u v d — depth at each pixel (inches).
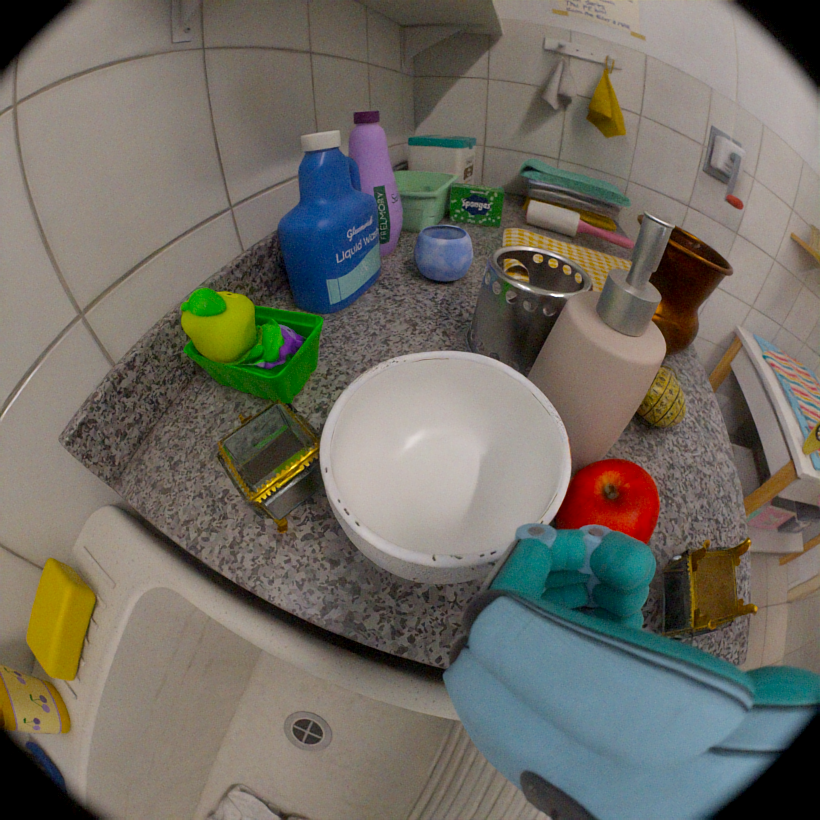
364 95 16.28
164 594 6.83
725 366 28.68
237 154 9.95
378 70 16.12
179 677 7.13
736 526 6.37
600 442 6.65
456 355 7.07
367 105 17.21
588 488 5.91
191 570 6.82
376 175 13.58
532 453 6.99
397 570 4.84
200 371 11.47
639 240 4.47
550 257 10.60
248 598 9.28
